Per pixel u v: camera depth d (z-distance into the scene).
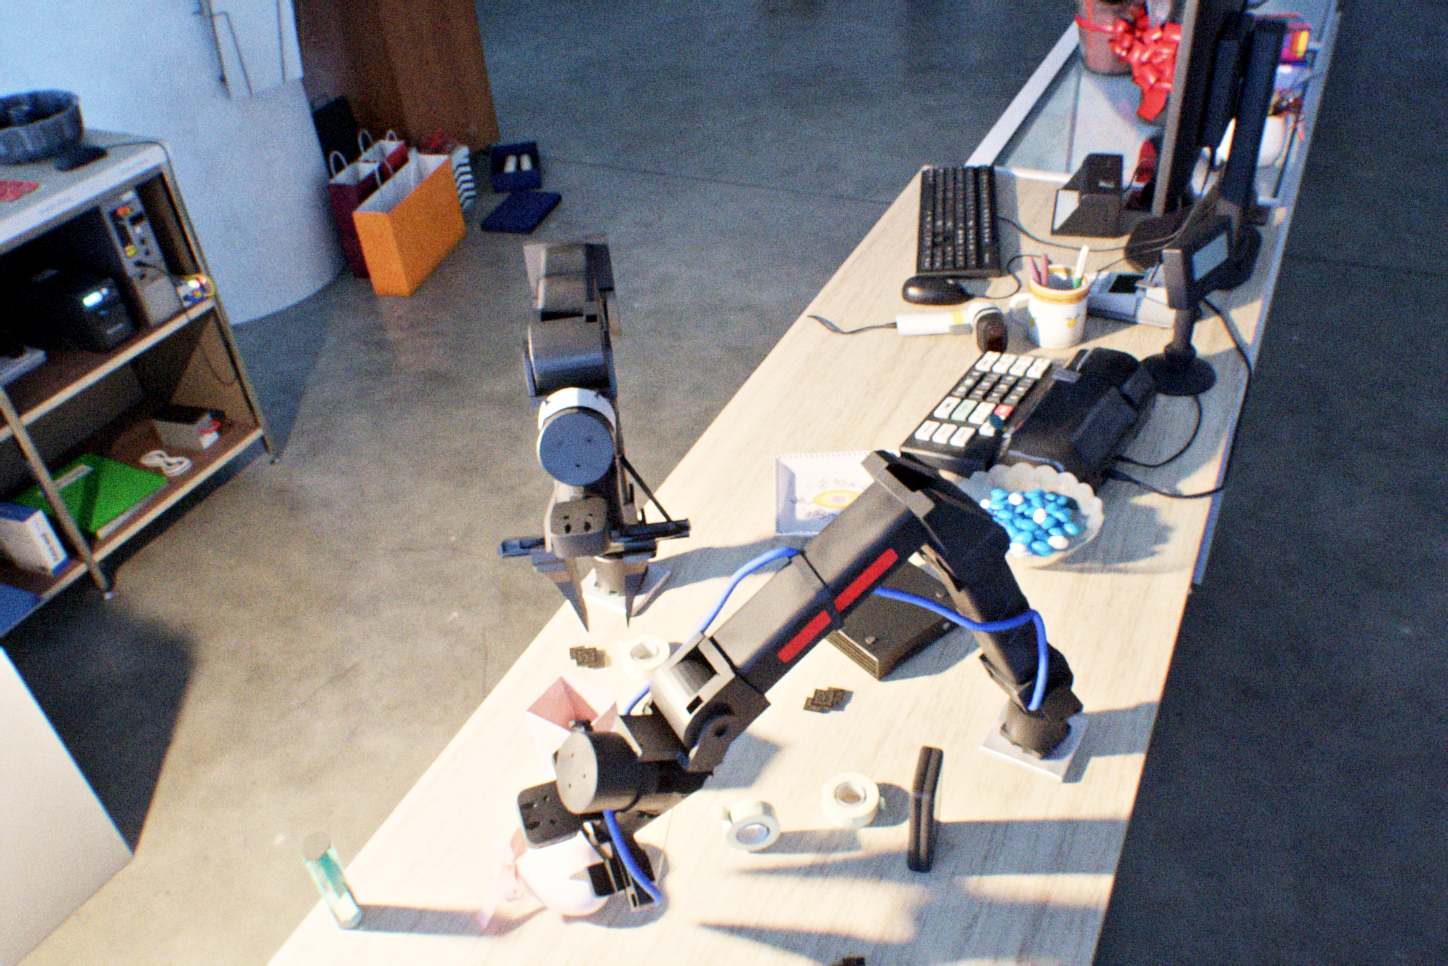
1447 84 5.098
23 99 2.876
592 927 1.117
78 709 2.695
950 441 1.631
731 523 1.573
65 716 2.680
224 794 2.477
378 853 1.197
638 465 3.295
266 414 3.621
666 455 3.324
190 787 2.497
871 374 1.837
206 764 2.544
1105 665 1.335
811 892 1.132
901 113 5.227
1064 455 1.515
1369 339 3.566
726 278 4.124
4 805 2.082
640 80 5.776
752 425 1.749
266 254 4.029
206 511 3.253
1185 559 1.464
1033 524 1.438
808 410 1.770
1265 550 2.865
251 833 2.394
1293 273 3.906
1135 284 1.856
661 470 3.270
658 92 5.629
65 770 2.170
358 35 4.439
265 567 3.049
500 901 1.145
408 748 2.544
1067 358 1.838
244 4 3.568
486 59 6.178
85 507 3.021
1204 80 1.745
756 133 5.150
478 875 1.170
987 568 0.978
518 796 0.960
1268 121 2.272
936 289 1.973
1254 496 3.026
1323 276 3.878
